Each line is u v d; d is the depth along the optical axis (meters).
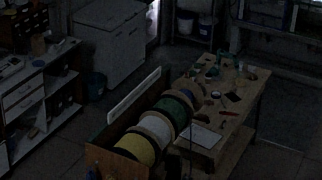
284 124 5.526
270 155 5.055
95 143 2.603
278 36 6.156
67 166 4.771
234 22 6.357
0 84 4.285
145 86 2.927
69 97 5.372
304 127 5.494
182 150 3.744
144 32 6.284
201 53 6.889
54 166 4.761
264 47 6.970
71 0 5.774
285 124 5.527
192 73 4.511
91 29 5.623
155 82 3.059
